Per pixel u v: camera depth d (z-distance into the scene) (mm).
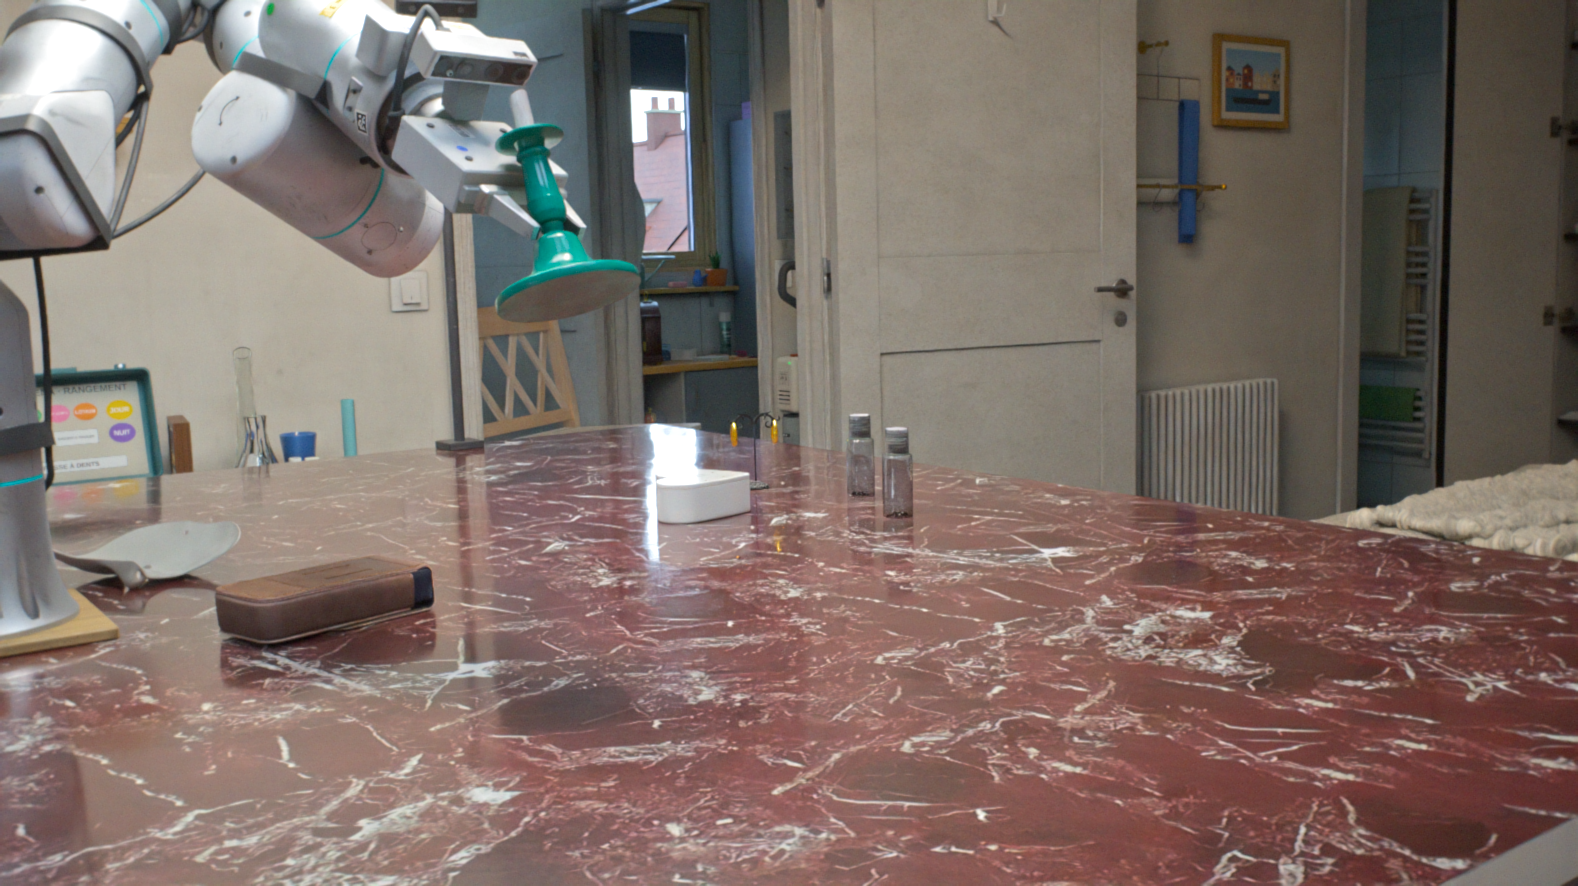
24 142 1081
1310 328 4892
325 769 855
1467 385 5046
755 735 895
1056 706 936
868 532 1539
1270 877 675
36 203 1091
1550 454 5233
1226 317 4634
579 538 1550
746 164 6322
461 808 788
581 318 5305
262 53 1296
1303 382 4895
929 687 984
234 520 1721
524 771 843
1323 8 4789
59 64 1163
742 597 1260
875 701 956
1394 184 6076
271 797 812
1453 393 5026
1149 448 4316
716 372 6080
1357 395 5050
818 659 1060
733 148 6394
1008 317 3851
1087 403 3999
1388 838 715
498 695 993
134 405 2458
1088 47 3886
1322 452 4989
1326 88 4834
